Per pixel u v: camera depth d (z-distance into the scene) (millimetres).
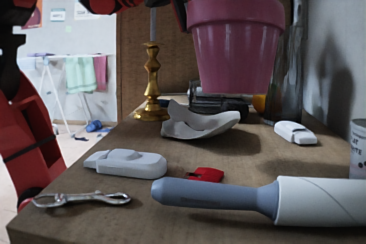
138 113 647
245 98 941
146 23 975
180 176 368
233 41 368
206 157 433
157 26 975
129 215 277
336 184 241
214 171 369
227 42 371
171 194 266
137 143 489
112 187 333
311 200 236
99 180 349
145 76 1019
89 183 340
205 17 370
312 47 753
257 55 375
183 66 999
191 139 493
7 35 578
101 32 3490
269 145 489
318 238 236
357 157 325
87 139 3180
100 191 308
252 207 257
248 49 370
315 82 734
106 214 276
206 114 707
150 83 650
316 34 717
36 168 628
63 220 260
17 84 666
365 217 226
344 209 228
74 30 3512
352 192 232
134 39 992
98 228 252
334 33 596
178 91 1020
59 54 3601
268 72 396
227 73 382
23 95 709
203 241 240
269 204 249
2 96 565
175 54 992
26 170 630
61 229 245
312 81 758
